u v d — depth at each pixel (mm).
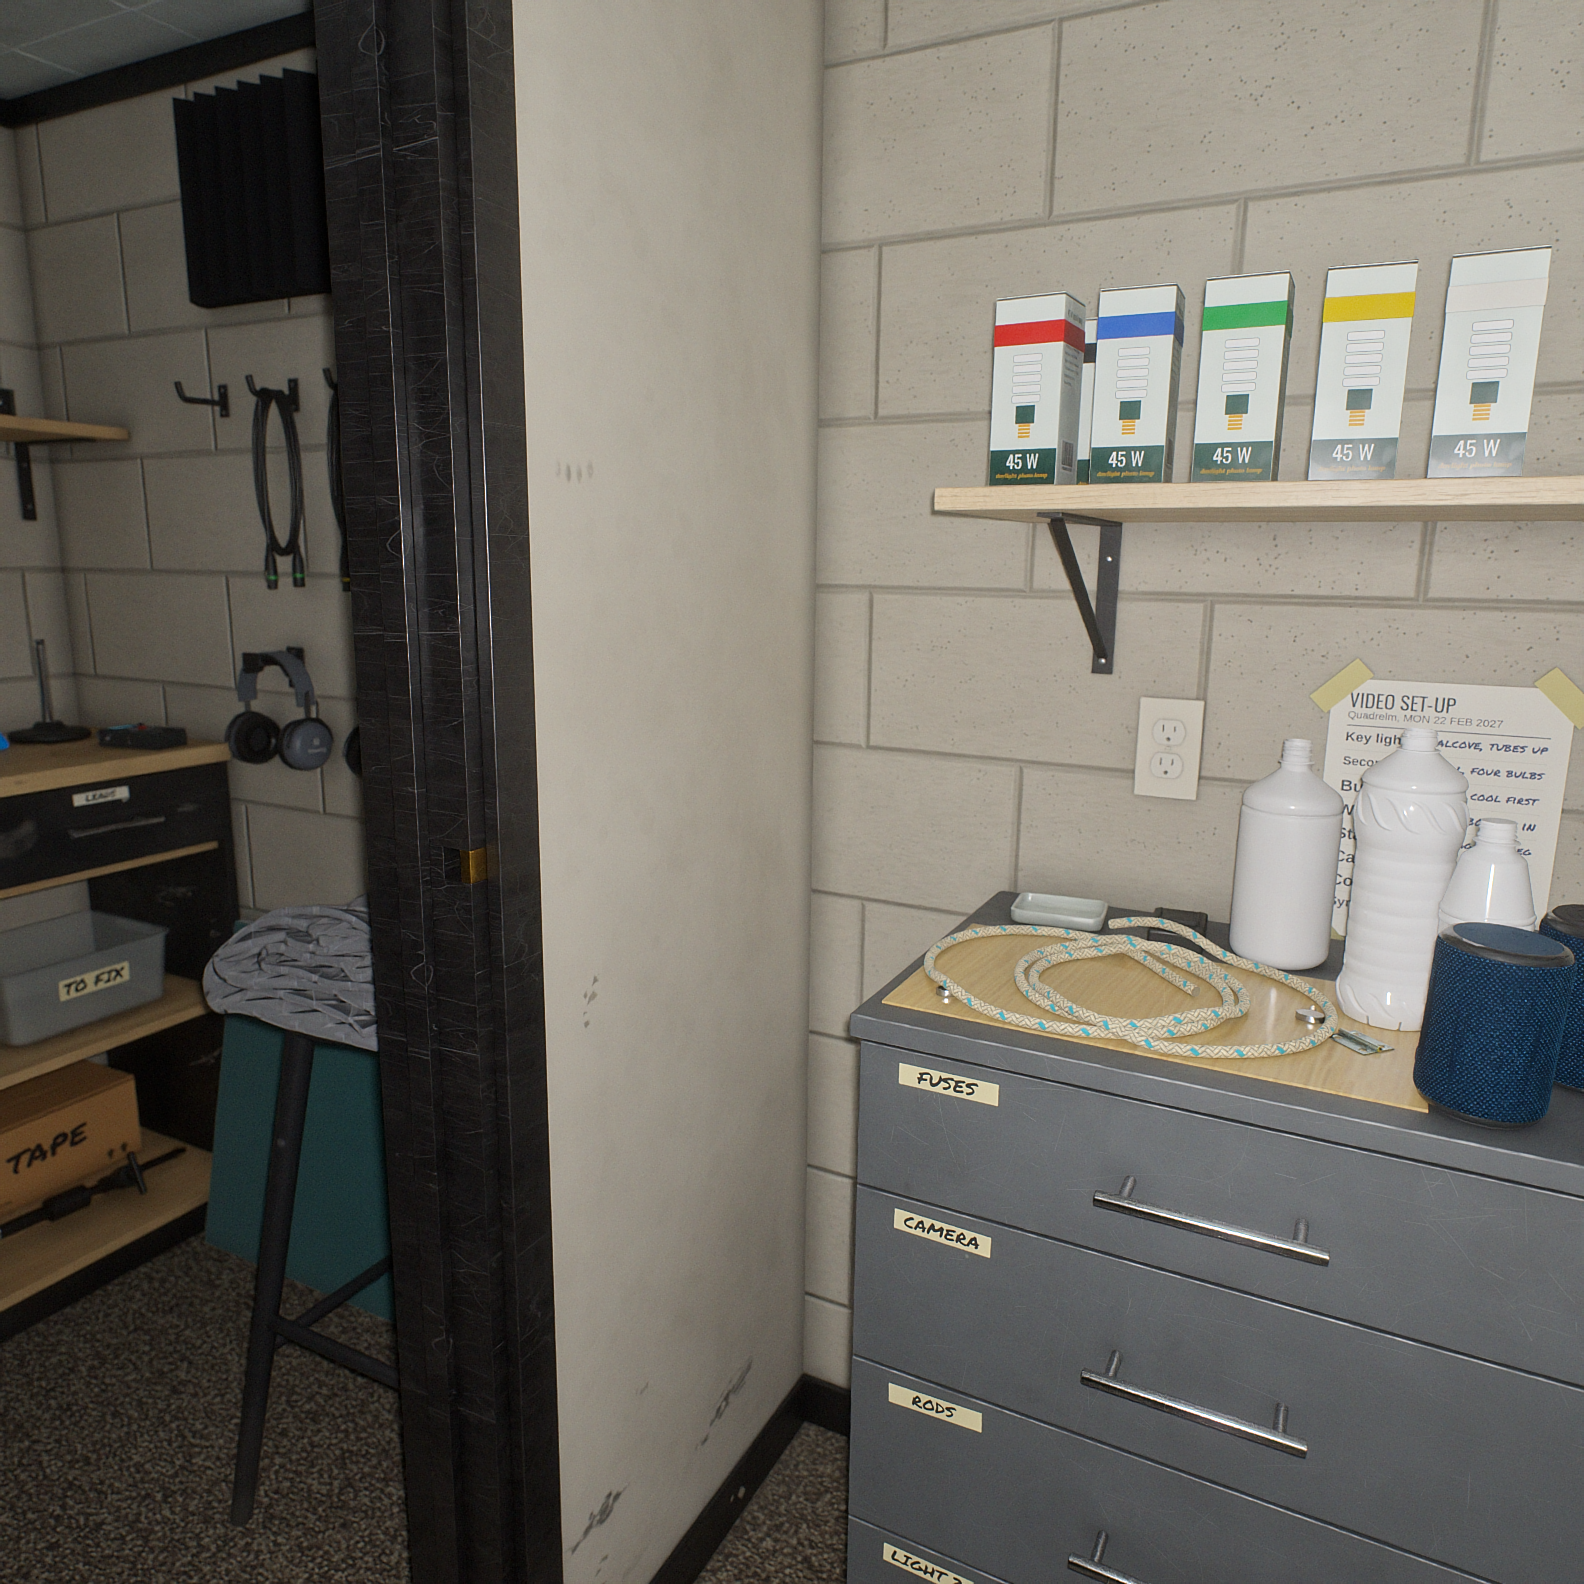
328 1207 1951
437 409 875
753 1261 1490
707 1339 1397
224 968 1316
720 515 1232
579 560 1026
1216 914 1294
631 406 1072
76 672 2214
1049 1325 973
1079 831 1351
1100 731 1319
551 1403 1091
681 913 1243
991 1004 1023
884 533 1401
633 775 1135
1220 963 1137
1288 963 1114
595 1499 1207
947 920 1449
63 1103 2100
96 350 2026
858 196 1345
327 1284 1947
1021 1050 936
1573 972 786
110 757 1877
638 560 1106
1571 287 1051
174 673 2077
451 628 906
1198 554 1238
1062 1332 969
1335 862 1107
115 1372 1765
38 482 2128
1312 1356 874
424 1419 1089
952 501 1017
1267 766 1242
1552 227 1050
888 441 1378
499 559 911
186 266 1885
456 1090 992
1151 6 1171
